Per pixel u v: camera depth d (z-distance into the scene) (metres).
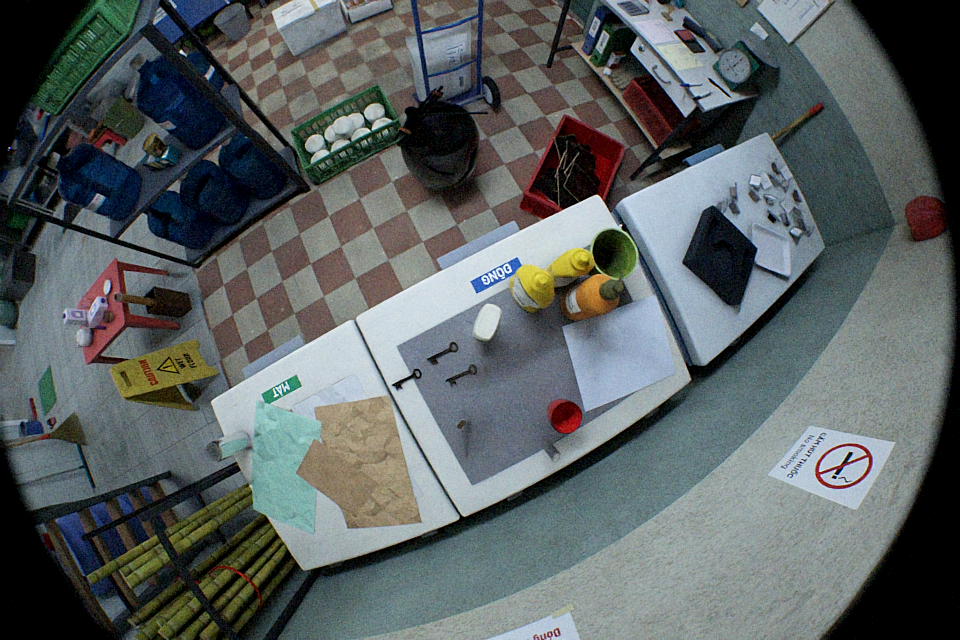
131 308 1.626
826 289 0.735
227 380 1.589
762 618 0.177
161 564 0.390
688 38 0.994
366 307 1.638
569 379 0.748
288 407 0.738
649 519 0.496
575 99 1.777
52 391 1.522
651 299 0.771
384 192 1.702
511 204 1.697
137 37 0.423
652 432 0.797
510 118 1.755
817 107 0.723
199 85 0.729
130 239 1.680
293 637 0.484
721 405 0.688
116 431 1.525
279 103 1.776
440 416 0.738
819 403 0.417
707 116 1.373
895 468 0.170
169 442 1.536
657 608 0.298
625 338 0.757
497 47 1.821
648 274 0.871
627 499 0.596
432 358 0.744
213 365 1.598
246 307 1.634
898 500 0.134
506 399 0.742
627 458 0.752
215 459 0.597
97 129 1.527
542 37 1.838
